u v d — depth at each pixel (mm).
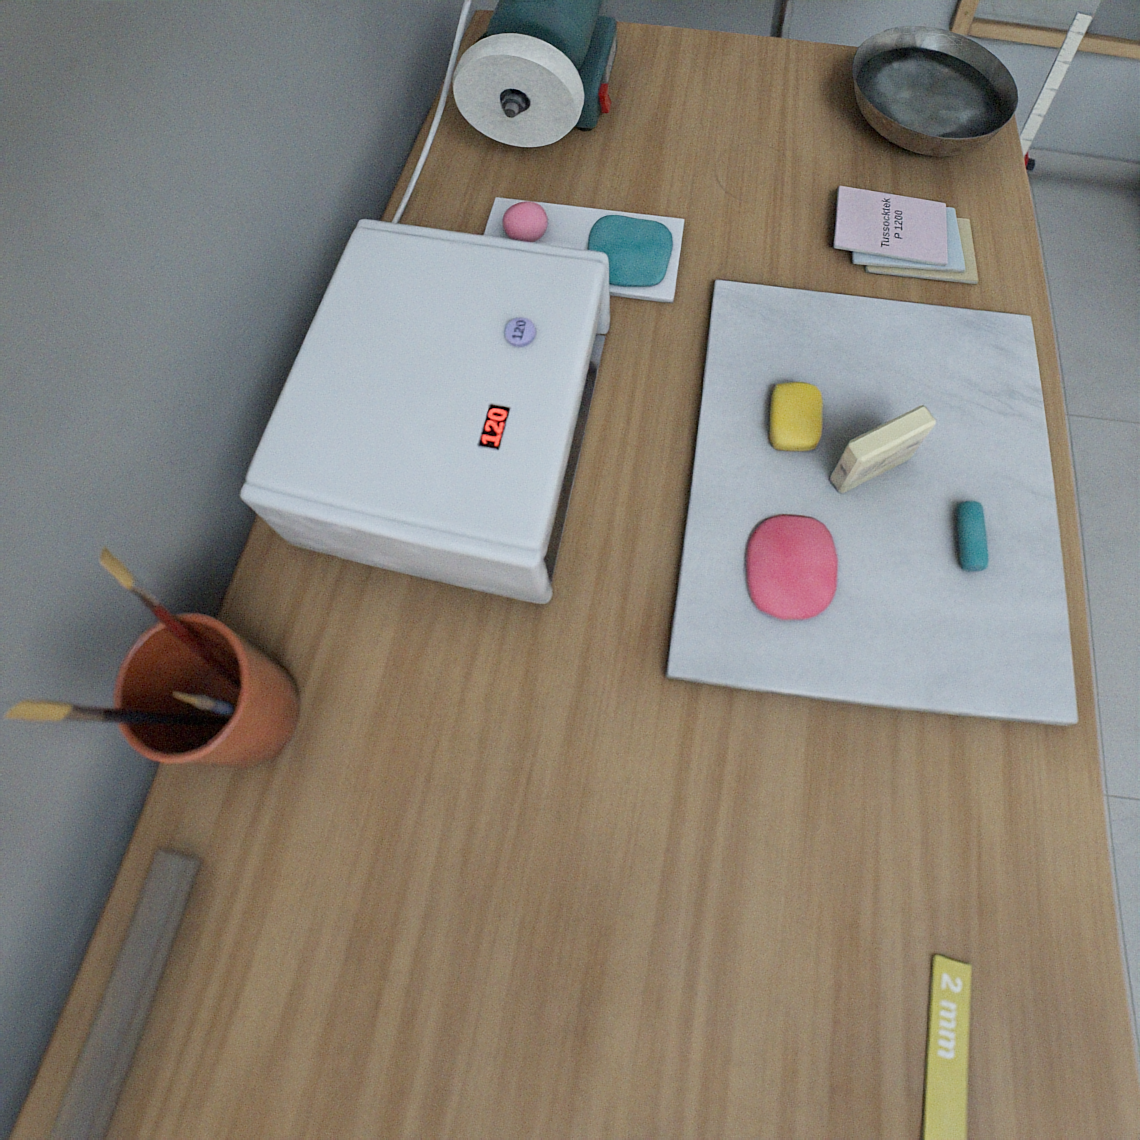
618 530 494
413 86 768
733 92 734
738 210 648
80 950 387
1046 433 501
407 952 354
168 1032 334
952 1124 301
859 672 421
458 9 861
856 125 701
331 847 386
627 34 792
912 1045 320
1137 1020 821
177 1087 321
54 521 362
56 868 367
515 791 403
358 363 476
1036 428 504
